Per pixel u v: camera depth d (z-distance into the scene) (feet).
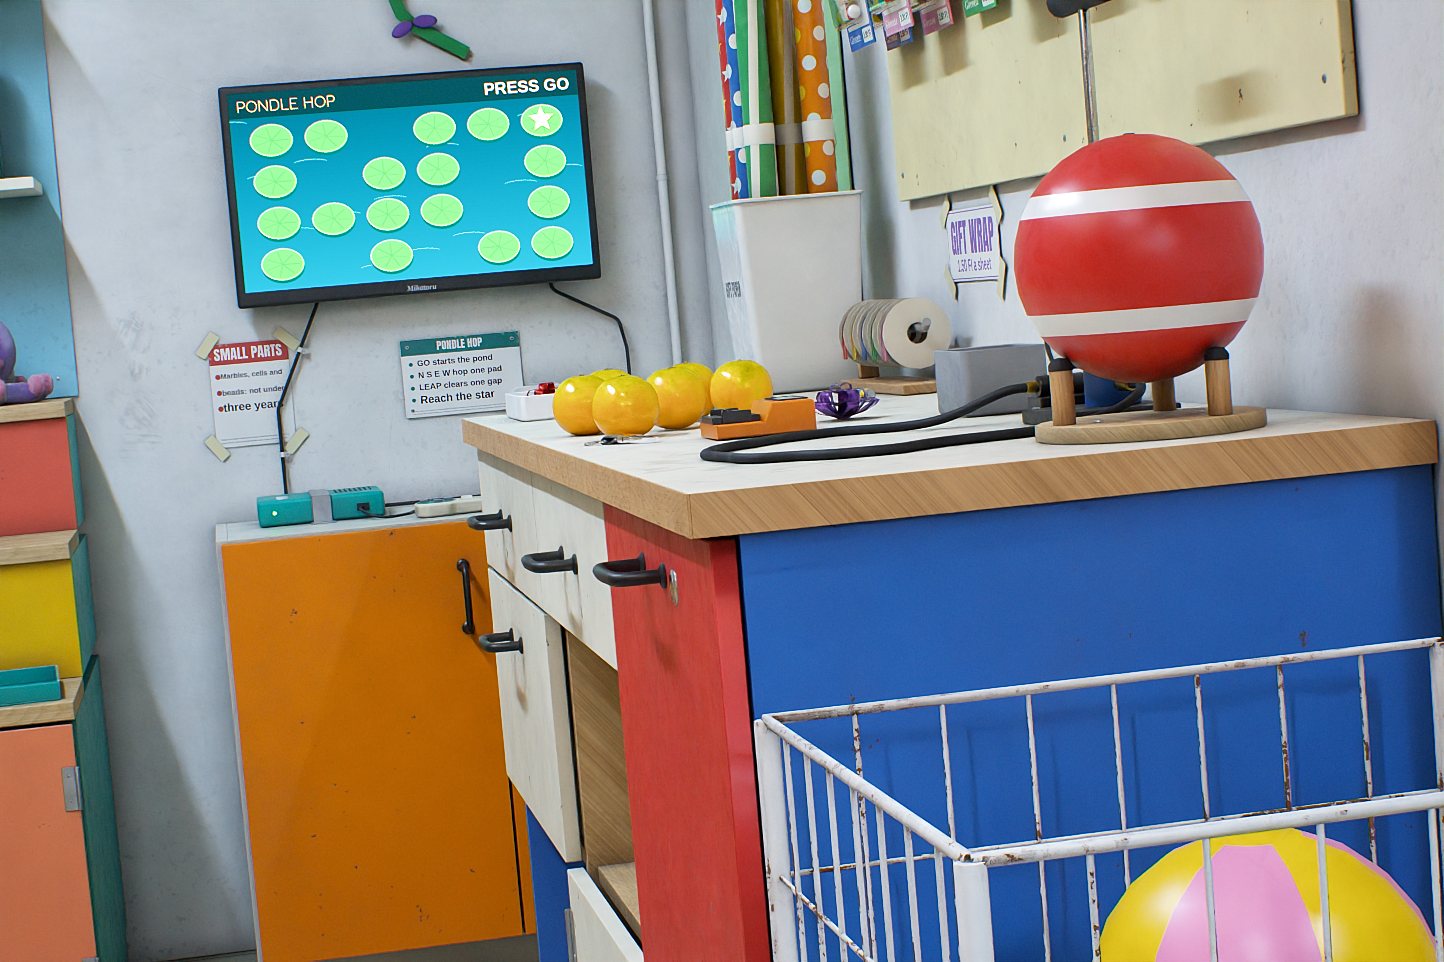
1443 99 5.881
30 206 14.079
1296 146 6.701
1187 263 6.098
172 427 14.301
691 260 14.789
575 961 9.138
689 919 6.587
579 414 8.565
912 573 5.881
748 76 10.541
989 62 9.052
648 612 6.761
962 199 9.699
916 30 9.916
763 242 10.529
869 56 10.818
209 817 14.449
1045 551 5.936
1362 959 4.633
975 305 9.668
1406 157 6.092
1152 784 6.014
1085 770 5.982
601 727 9.137
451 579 13.309
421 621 13.292
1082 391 7.325
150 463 14.289
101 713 13.966
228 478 14.372
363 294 14.223
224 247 14.303
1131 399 6.788
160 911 14.426
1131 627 5.984
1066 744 5.970
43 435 13.404
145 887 14.404
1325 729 6.087
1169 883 4.814
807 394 10.409
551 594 8.816
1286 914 4.660
